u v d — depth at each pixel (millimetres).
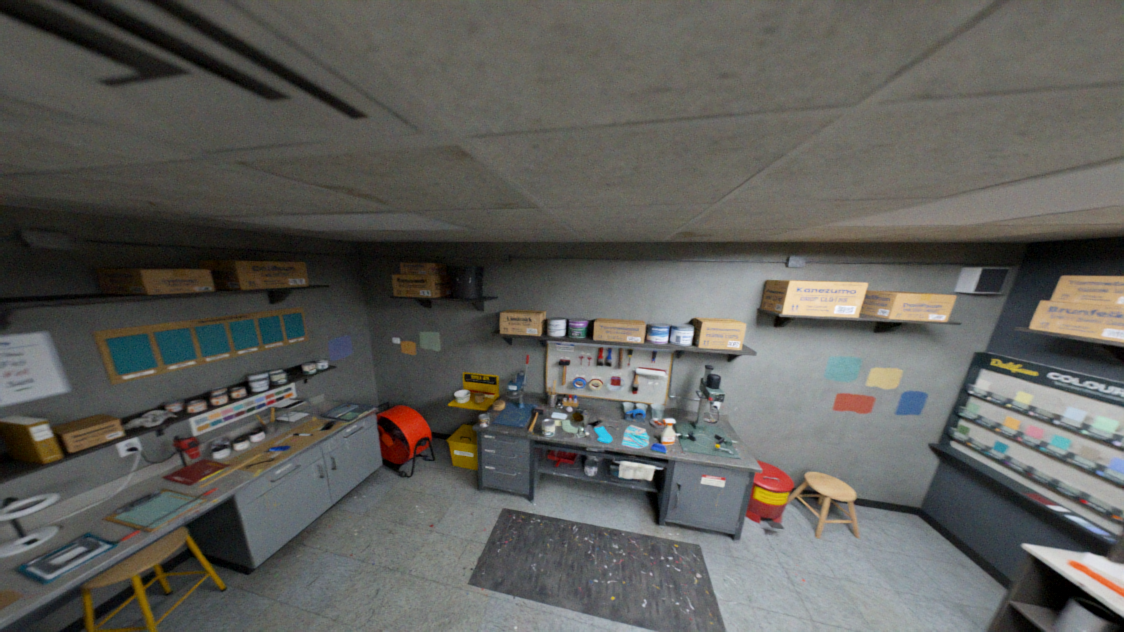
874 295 1988
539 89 374
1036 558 1377
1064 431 1646
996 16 253
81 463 1493
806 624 1624
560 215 1263
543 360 2797
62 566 1190
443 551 1998
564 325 2494
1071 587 1372
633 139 510
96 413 1524
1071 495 1573
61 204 1236
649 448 2111
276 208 1234
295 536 2080
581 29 279
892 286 2070
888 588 1819
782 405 2415
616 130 475
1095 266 1596
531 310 2679
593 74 343
